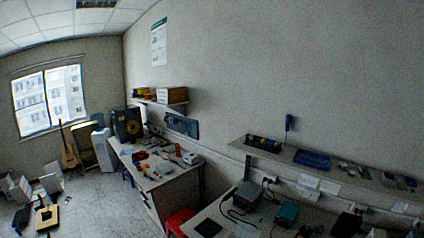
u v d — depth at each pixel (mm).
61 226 1097
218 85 1246
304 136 852
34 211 1058
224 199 948
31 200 1198
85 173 2345
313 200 819
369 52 438
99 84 2599
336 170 608
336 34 549
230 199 1059
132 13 1742
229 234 765
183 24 1343
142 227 1470
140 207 1783
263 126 1052
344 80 599
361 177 497
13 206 828
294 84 825
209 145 1505
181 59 1489
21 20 489
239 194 943
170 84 1727
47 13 758
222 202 1034
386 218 402
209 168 1595
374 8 304
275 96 936
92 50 2292
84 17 1337
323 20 571
